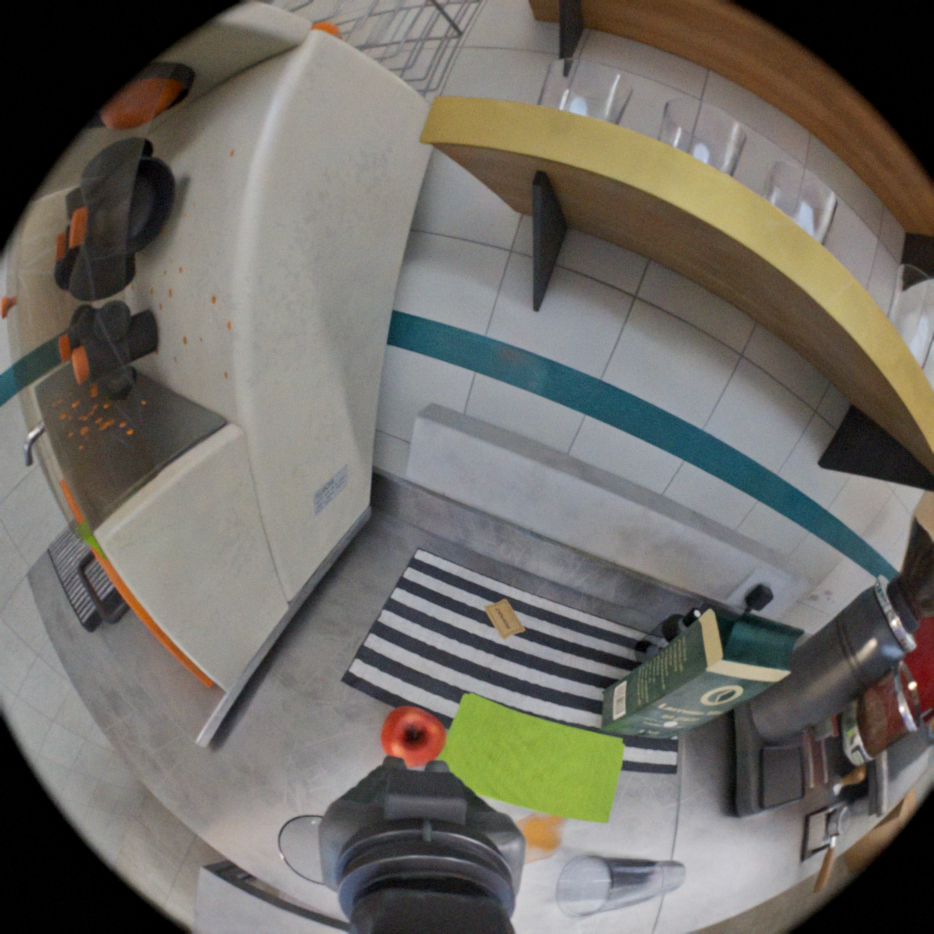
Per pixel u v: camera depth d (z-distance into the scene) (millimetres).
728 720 398
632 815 271
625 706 346
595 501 419
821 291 92
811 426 317
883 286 162
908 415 99
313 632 388
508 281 353
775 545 425
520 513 461
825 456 318
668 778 316
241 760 222
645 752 351
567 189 152
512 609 505
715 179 86
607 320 348
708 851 202
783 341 278
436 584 509
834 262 79
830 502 353
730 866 165
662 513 405
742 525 429
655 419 390
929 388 71
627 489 425
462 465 444
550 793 293
